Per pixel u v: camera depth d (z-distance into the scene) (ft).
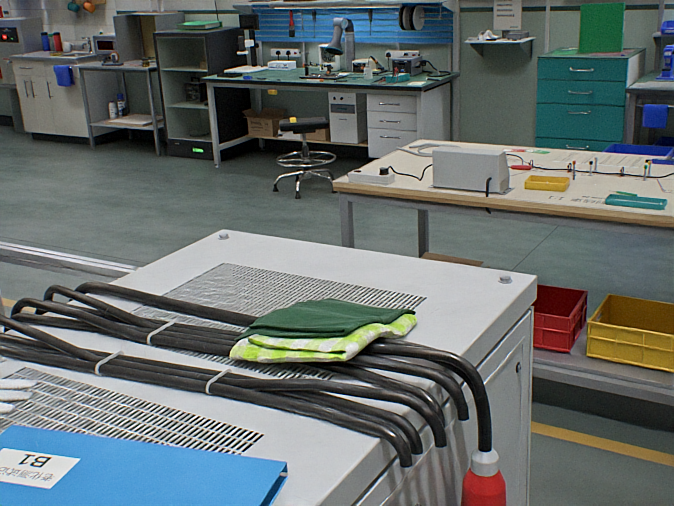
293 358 3.358
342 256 4.678
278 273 4.482
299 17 23.799
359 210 19.557
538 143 19.863
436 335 3.684
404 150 12.629
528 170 11.286
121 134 28.689
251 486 2.616
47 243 18.412
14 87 28.808
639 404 10.980
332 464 2.809
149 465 2.752
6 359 3.679
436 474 3.442
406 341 3.467
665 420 10.599
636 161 11.432
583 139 20.718
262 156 25.142
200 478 2.670
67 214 20.424
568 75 19.028
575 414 10.823
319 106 24.597
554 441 10.272
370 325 3.473
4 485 2.693
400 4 21.389
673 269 15.234
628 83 18.603
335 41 22.111
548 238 17.108
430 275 4.347
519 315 4.114
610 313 11.358
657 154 17.682
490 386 3.880
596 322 10.503
